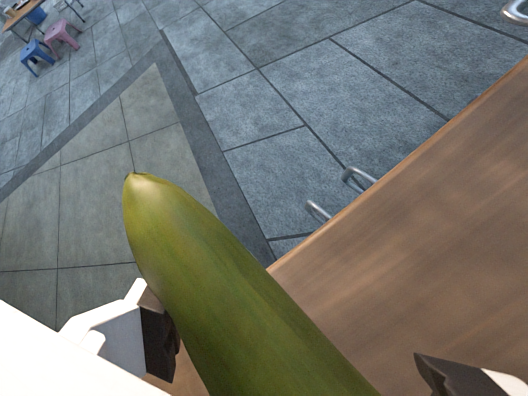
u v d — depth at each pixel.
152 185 0.076
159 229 0.064
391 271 0.092
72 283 0.879
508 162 0.088
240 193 0.714
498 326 0.072
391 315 0.086
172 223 0.063
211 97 0.971
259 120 0.800
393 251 0.095
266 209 0.651
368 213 0.106
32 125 1.750
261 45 0.955
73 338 0.056
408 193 0.101
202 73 1.069
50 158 1.403
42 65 2.260
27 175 1.445
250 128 0.805
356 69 0.696
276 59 0.882
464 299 0.079
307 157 0.657
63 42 2.258
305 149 0.671
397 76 0.623
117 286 0.777
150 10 1.635
